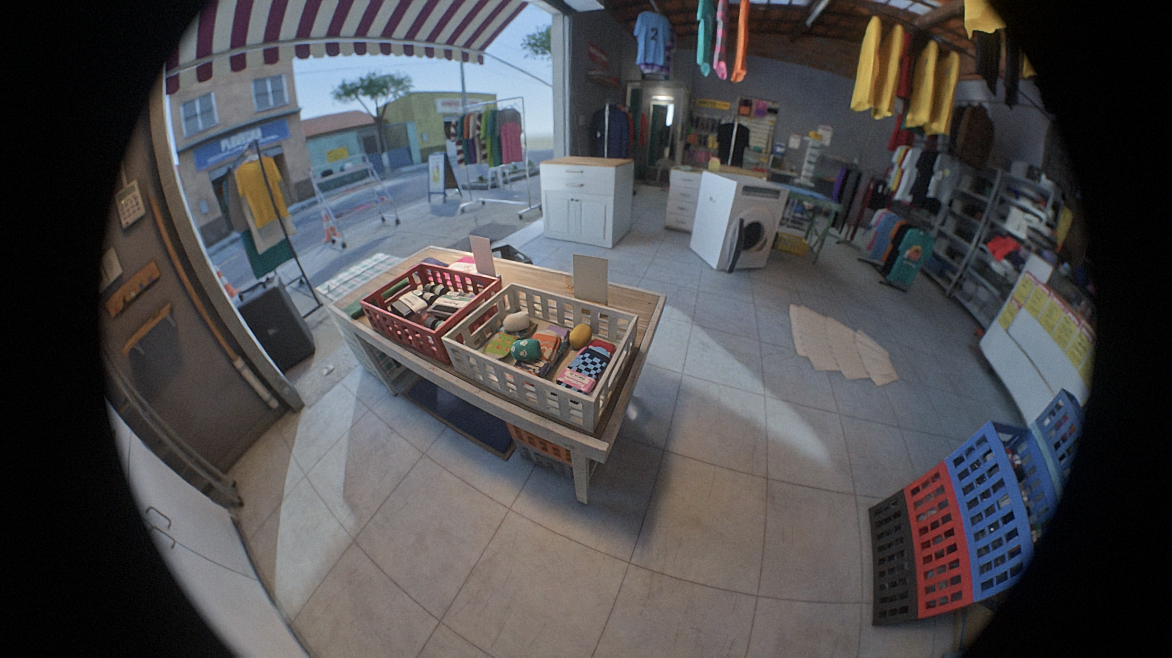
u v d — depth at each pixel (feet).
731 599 1.860
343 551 1.878
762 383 4.257
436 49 7.259
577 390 1.792
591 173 7.451
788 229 11.877
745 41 4.442
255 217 3.600
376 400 3.716
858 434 3.249
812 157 10.916
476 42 8.321
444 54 7.666
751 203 6.496
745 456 3.226
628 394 1.945
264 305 3.228
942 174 4.631
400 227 10.973
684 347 4.998
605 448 1.601
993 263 4.786
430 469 2.967
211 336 1.891
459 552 2.224
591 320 2.327
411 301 2.481
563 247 8.625
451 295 2.592
